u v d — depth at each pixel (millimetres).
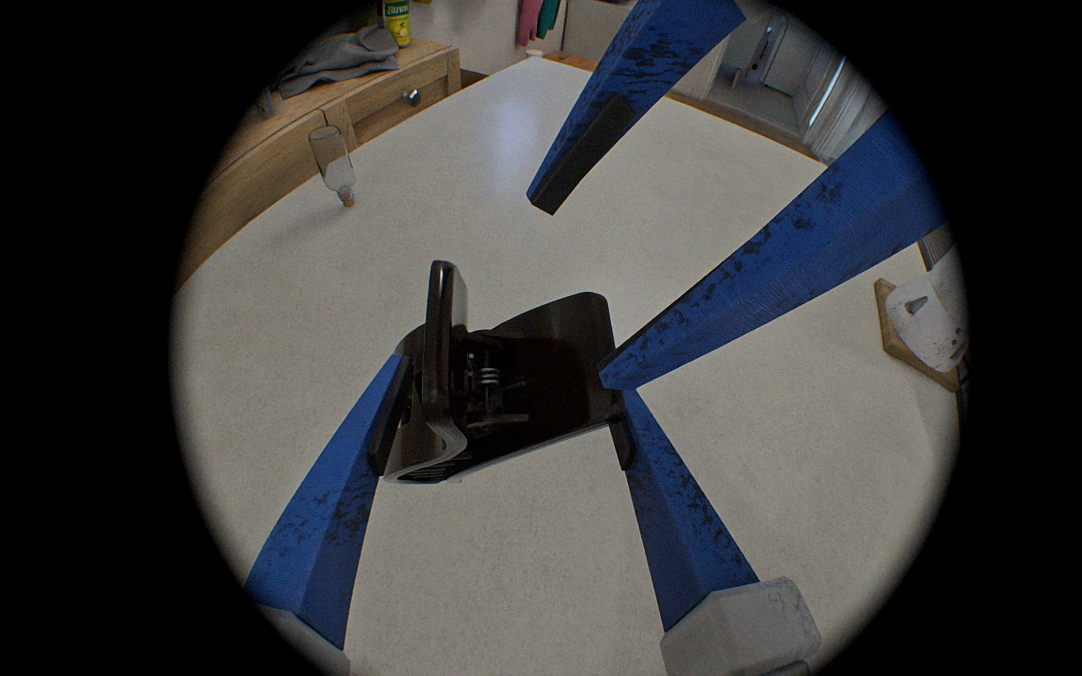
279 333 329
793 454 339
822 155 2743
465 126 583
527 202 488
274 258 377
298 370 312
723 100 3083
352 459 60
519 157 548
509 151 554
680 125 706
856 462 343
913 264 582
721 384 371
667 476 66
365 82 571
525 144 572
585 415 77
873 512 315
